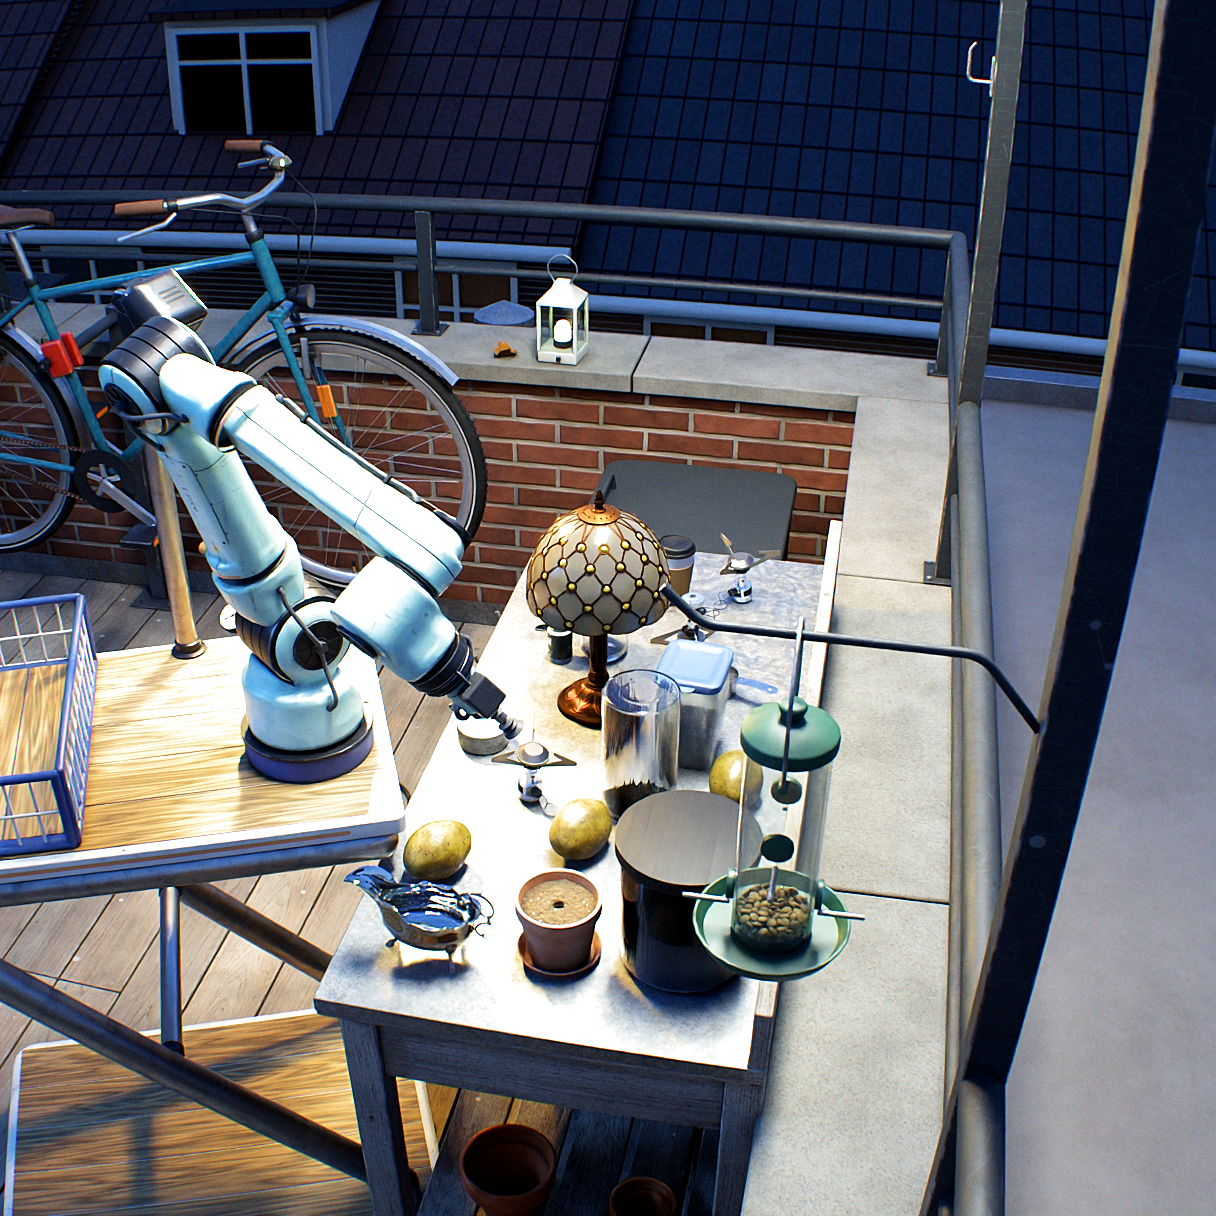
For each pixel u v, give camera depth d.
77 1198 2.189
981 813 1.512
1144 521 0.914
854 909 1.901
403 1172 1.843
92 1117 2.337
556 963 1.653
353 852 1.779
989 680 1.729
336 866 3.120
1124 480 0.902
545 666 2.217
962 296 2.914
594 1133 2.155
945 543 2.596
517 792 1.940
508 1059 1.654
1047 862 1.073
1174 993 2.775
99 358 3.770
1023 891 1.092
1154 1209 2.331
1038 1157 2.444
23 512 4.099
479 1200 1.930
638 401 3.526
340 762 1.824
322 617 1.741
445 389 3.228
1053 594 4.110
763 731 1.067
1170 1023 2.706
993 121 2.188
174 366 1.436
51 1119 2.327
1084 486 0.940
